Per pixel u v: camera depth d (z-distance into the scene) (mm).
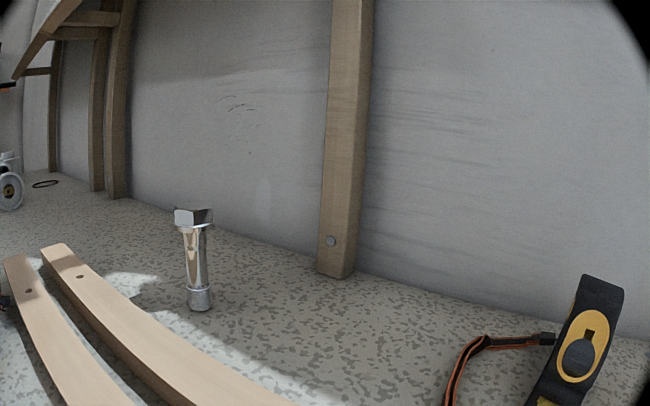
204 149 363
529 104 187
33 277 170
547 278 203
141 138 434
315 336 189
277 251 309
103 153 520
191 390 113
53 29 297
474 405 130
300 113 288
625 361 131
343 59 218
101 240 298
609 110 150
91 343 152
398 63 232
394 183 257
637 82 128
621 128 147
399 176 253
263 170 323
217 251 299
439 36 209
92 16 328
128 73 431
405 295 240
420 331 195
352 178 238
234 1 298
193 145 372
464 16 194
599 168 165
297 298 230
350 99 223
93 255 262
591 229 177
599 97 153
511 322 200
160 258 273
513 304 221
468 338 186
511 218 212
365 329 198
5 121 1010
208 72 337
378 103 249
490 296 231
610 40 132
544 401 113
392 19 224
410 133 241
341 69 220
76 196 462
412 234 258
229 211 361
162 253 284
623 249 162
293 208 314
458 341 183
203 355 135
